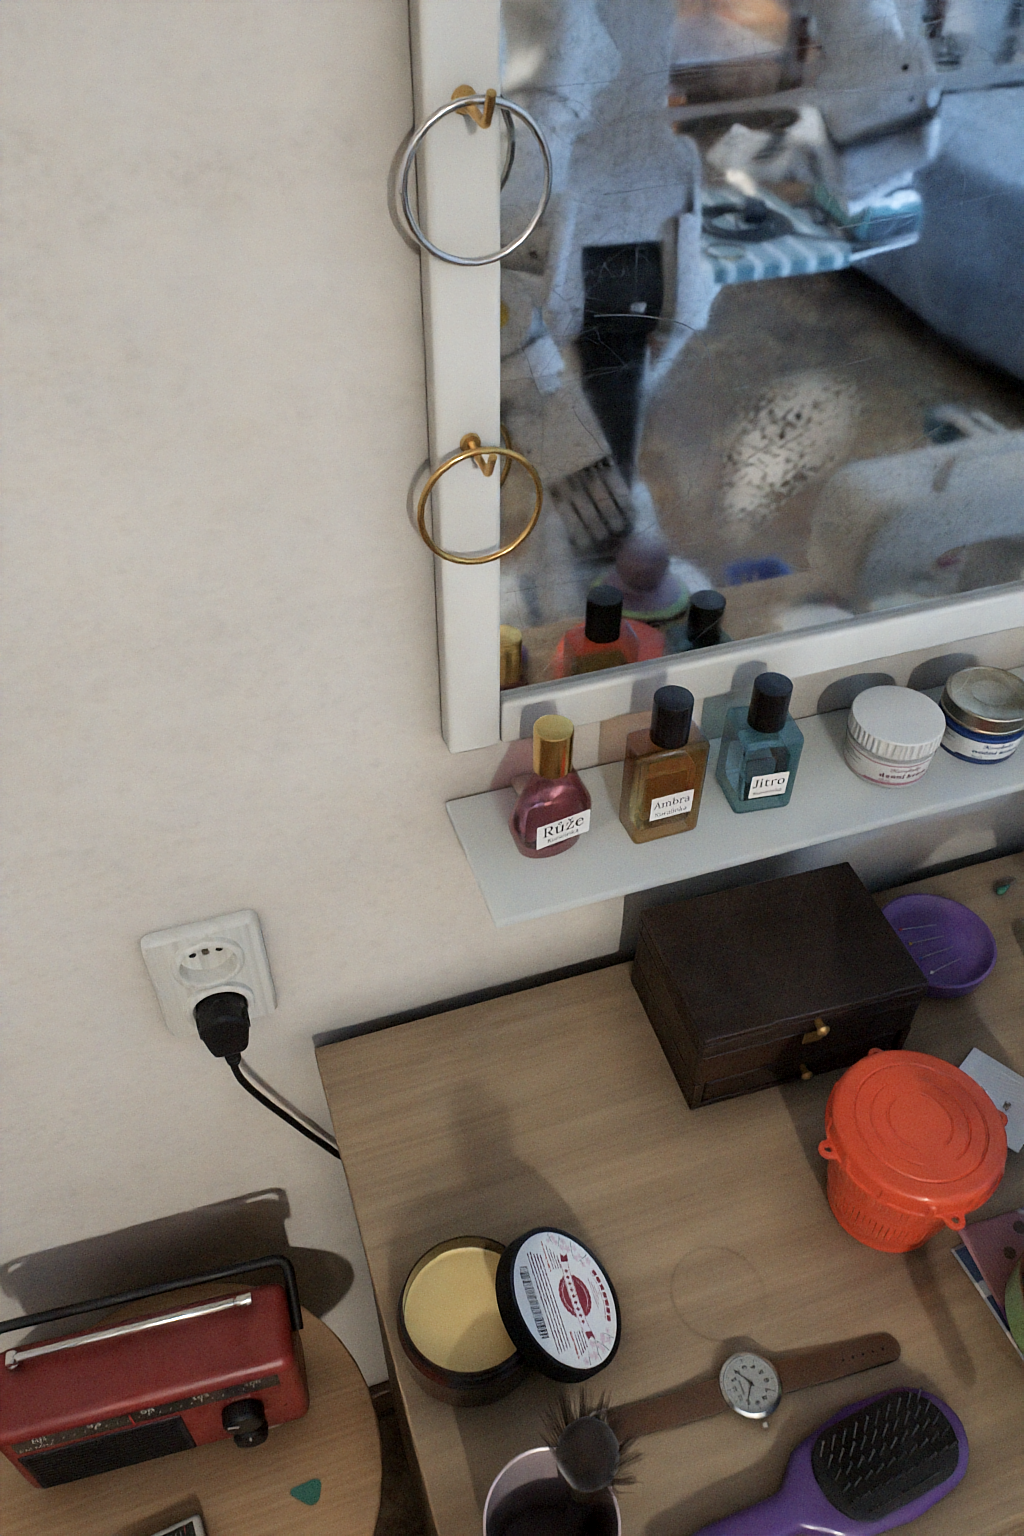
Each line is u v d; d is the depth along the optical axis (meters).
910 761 0.807
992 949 0.977
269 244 0.537
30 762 0.685
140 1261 1.102
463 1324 0.747
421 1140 0.873
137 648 0.657
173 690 0.684
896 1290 0.796
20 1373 0.913
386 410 0.610
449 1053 0.927
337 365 0.585
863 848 1.032
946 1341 0.772
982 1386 0.753
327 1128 1.053
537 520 0.637
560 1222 0.829
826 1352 0.764
